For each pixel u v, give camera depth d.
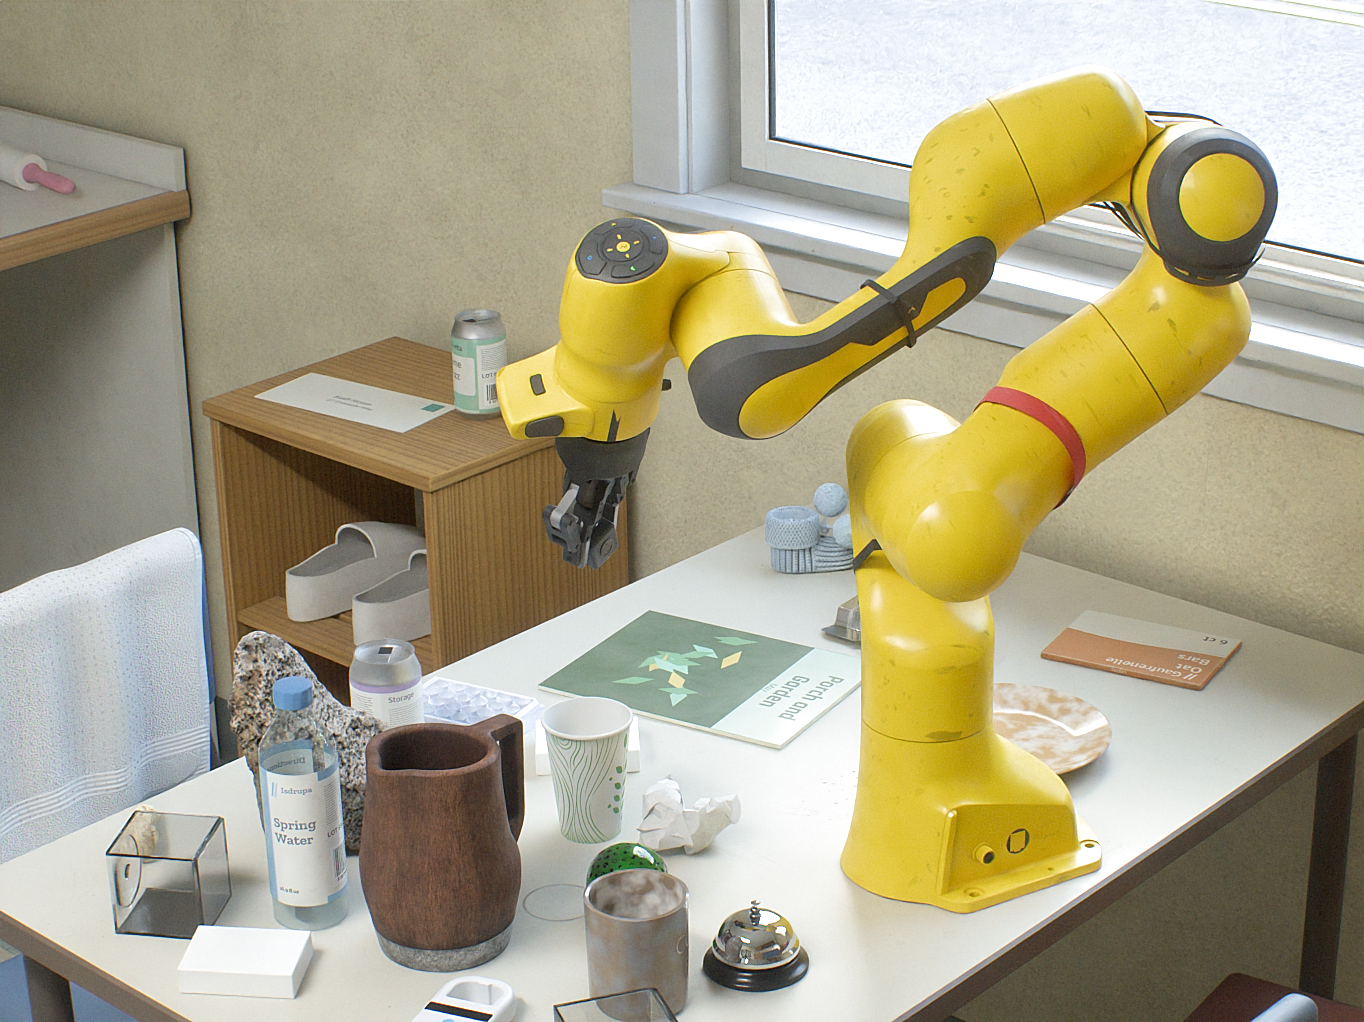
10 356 4.280
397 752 2.241
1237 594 2.882
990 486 2.153
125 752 2.808
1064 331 2.221
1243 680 2.705
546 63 3.342
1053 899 2.316
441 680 2.691
